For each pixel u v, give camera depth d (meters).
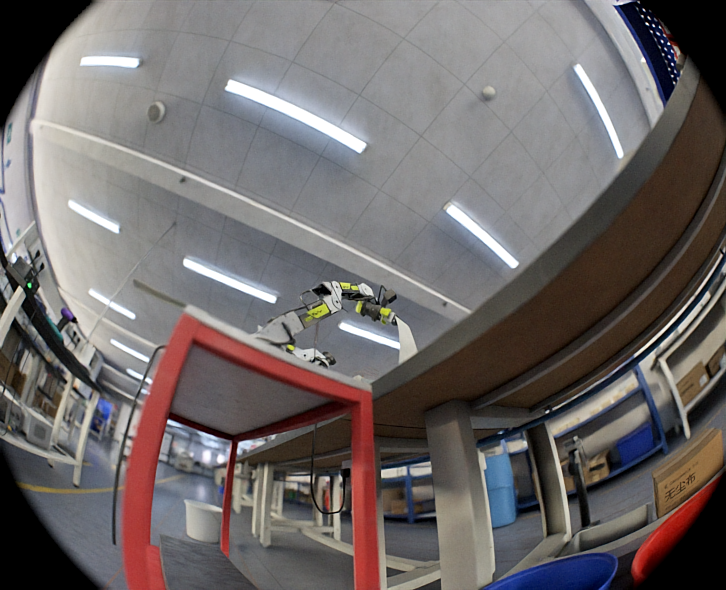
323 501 4.188
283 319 0.545
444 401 0.515
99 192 1.588
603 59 0.765
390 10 0.948
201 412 0.625
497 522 1.224
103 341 3.983
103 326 3.489
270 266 2.625
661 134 0.098
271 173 1.890
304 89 1.409
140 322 3.341
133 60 0.722
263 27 0.967
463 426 0.467
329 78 1.362
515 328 0.319
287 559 0.858
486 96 1.408
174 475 4.390
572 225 0.239
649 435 0.726
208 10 0.692
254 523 1.323
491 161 1.837
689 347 0.792
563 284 0.258
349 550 0.806
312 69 1.297
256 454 1.298
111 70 0.671
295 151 1.773
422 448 0.799
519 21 0.832
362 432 0.374
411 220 2.291
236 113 1.465
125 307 3.040
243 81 1.280
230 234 2.292
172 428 11.895
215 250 2.416
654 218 0.169
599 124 1.331
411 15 0.973
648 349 0.391
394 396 0.469
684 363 0.807
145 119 1.251
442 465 0.440
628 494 0.472
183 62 0.998
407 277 2.790
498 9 0.796
